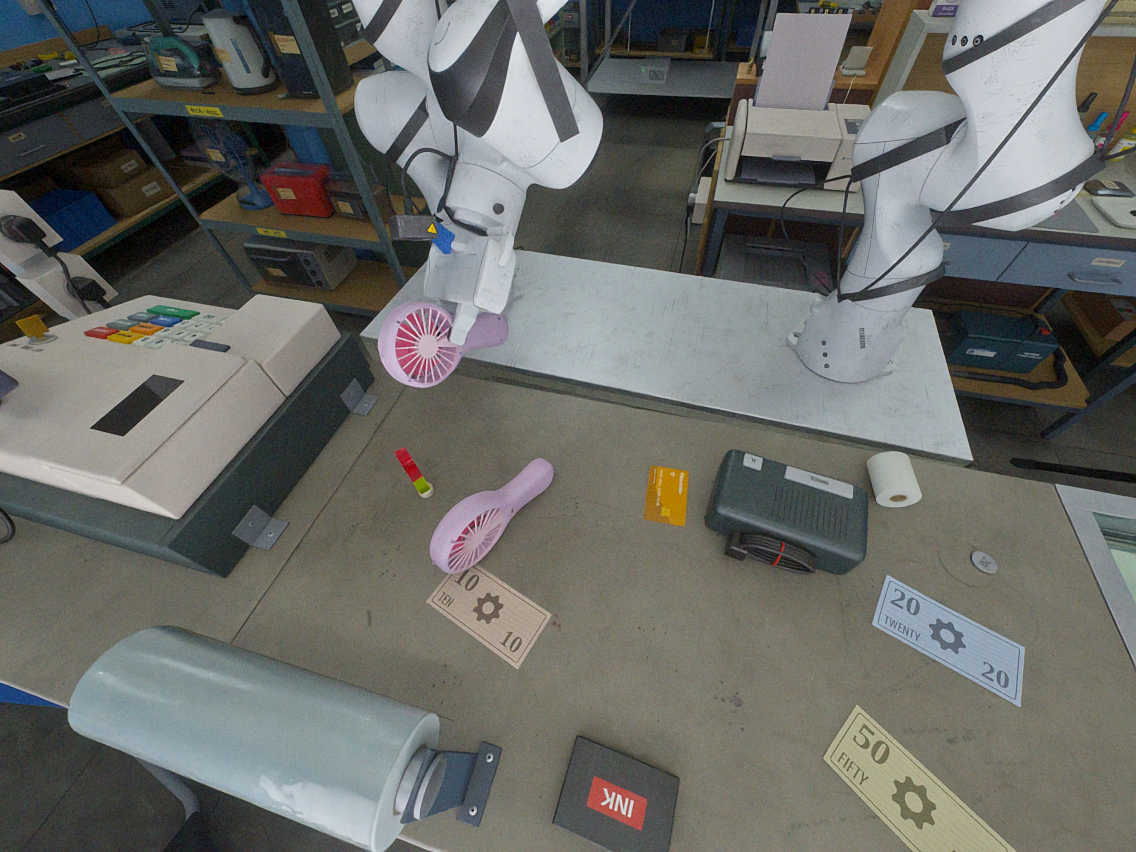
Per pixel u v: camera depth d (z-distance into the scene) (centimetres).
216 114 156.3
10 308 229.1
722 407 74.8
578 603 50.9
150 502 44.7
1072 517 55.7
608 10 402.5
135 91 164.8
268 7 135.3
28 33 254.5
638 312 90.9
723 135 163.7
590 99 43.8
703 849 38.1
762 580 52.0
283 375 57.0
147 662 32.5
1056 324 213.9
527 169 45.7
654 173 326.3
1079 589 50.4
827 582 51.6
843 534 48.2
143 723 30.3
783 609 49.9
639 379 79.3
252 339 56.7
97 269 266.3
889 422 71.9
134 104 161.8
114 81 234.1
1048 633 47.7
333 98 143.6
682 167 331.1
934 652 46.8
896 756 41.6
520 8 33.5
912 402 74.4
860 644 47.5
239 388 51.5
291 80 150.0
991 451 170.6
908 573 52.0
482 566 53.9
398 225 46.4
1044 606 49.4
